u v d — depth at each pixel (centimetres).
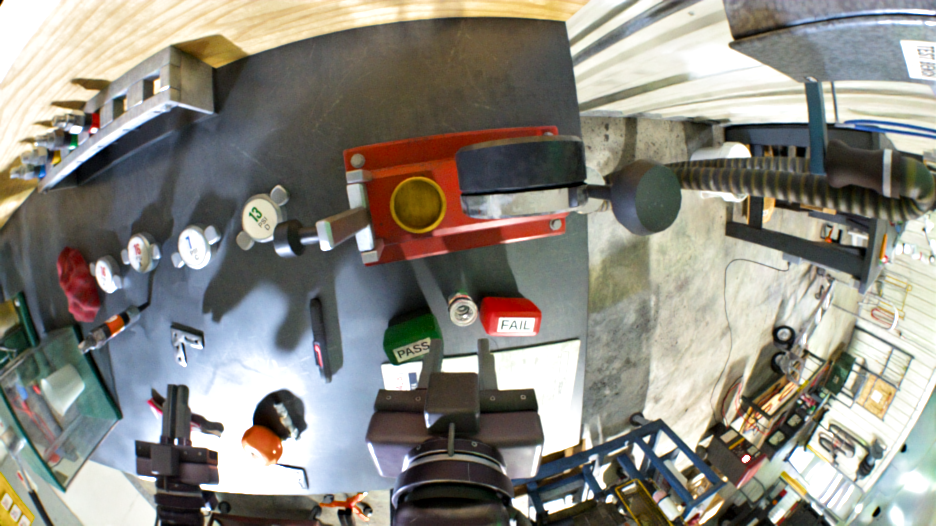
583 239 38.7
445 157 31.4
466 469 13.6
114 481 98.4
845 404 335.9
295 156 29.3
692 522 115.1
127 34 9.9
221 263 30.3
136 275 27.4
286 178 29.7
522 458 16.8
